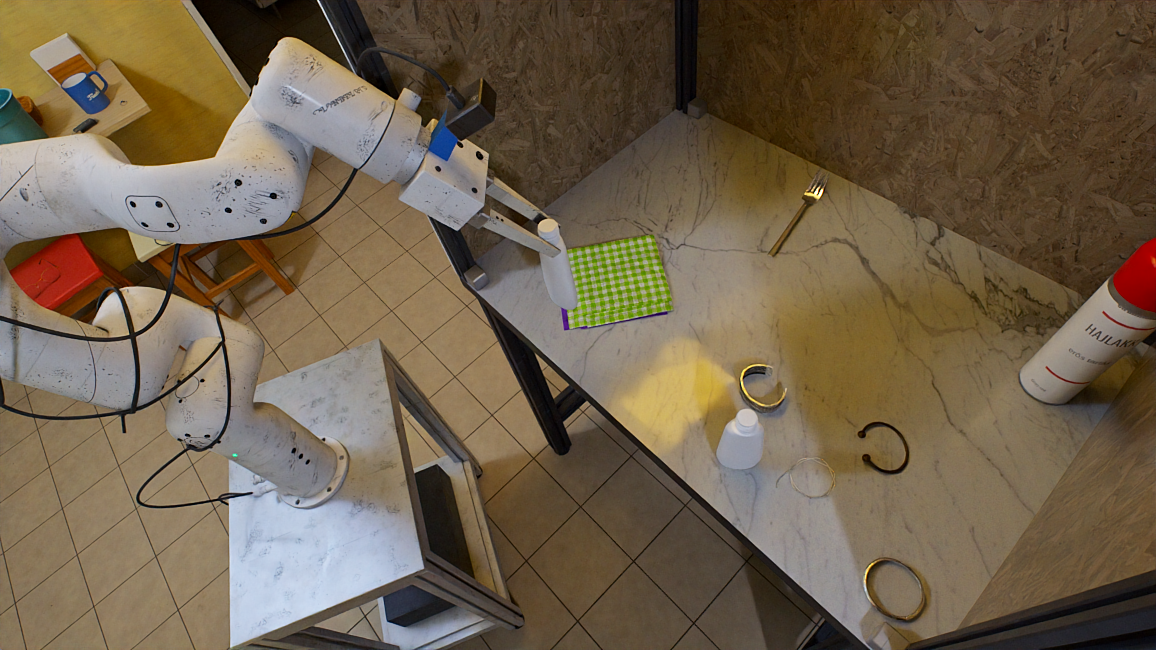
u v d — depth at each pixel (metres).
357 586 0.864
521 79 0.878
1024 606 0.500
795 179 1.027
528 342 0.940
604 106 1.037
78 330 0.640
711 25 1.015
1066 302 0.814
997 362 0.781
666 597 1.421
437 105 0.805
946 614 0.630
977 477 0.704
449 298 2.071
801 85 0.954
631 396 0.840
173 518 1.752
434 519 1.367
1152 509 0.417
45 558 1.742
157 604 1.608
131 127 2.077
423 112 0.796
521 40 0.838
